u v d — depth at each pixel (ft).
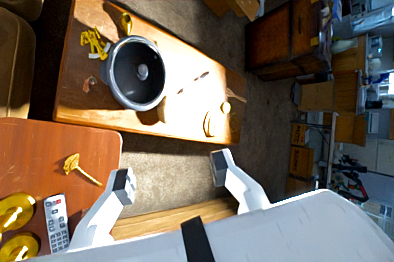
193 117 3.336
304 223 0.207
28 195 1.254
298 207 0.225
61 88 1.977
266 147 7.739
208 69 3.532
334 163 7.297
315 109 9.326
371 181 12.756
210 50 5.176
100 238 0.250
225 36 5.584
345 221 0.202
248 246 0.194
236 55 6.005
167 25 4.195
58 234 1.338
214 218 3.963
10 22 1.564
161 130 2.903
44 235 1.333
